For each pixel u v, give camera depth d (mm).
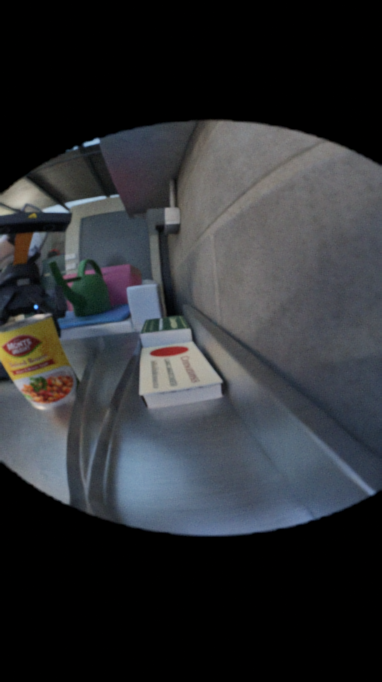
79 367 211
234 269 150
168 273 899
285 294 92
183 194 303
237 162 75
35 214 99
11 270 133
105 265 1553
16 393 123
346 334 58
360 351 52
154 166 260
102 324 402
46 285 2018
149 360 192
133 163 219
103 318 404
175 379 151
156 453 85
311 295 73
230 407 136
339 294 58
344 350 59
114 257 1545
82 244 1390
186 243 360
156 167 268
